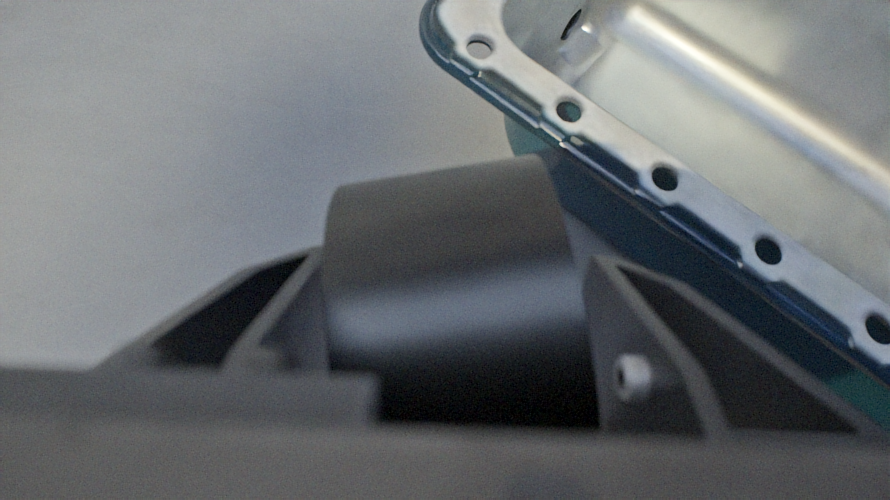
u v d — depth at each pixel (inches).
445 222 3.27
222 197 9.43
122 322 8.36
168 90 10.21
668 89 11.69
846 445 2.36
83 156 9.44
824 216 10.78
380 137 10.35
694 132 11.27
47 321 8.23
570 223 10.07
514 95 7.04
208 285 8.76
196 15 11.04
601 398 3.28
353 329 3.03
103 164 9.42
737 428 3.04
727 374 2.98
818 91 10.91
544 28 10.06
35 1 10.70
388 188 3.66
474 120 10.79
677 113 11.43
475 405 2.98
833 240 10.57
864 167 11.13
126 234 8.95
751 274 6.38
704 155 11.05
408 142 10.38
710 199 6.72
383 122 10.50
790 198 10.86
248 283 3.16
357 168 10.01
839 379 7.98
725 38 11.37
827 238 10.57
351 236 3.30
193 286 8.73
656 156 6.90
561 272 3.02
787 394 2.70
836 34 10.04
